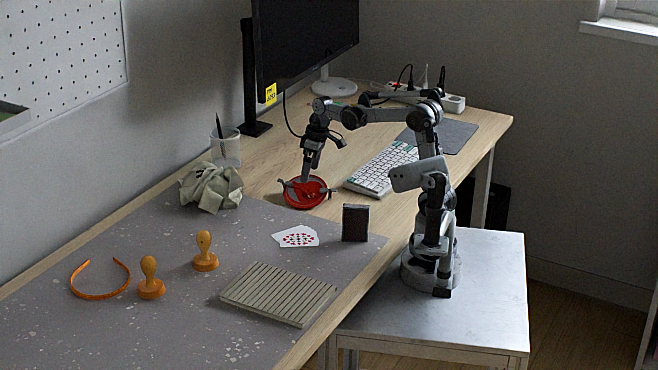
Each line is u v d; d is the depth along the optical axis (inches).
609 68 106.27
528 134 115.39
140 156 85.94
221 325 67.33
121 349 64.48
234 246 77.37
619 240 115.44
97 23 74.09
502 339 71.45
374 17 119.16
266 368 63.00
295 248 77.30
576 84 109.21
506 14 109.79
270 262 75.24
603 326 114.84
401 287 77.72
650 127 106.89
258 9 80.31
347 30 97.50
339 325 72.68
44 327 66.55
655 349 106.00
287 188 85.29
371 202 85.19
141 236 78.49
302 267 74.67
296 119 102.26
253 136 97.59
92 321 67.37
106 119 79.91
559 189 116.59
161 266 74.32
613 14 106.75
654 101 105.27
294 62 88.28
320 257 76.11
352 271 74.30
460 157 94.35
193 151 94.18
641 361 105.56
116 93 80.25
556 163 115.19
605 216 114.96
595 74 107.46
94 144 79.28
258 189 87.02
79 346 64.66
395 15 117.48
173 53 86.53
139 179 86.74
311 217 82.13
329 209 83.80
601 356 109.35
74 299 69.83
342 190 87.21
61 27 70.38
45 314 67.99
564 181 115.73
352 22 98.22
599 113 109.35
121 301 69.76
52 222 76.81
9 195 71.28
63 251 76.25
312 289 70.81
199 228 79.94
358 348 73.00
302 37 88.69
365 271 74.57
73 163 77.36
